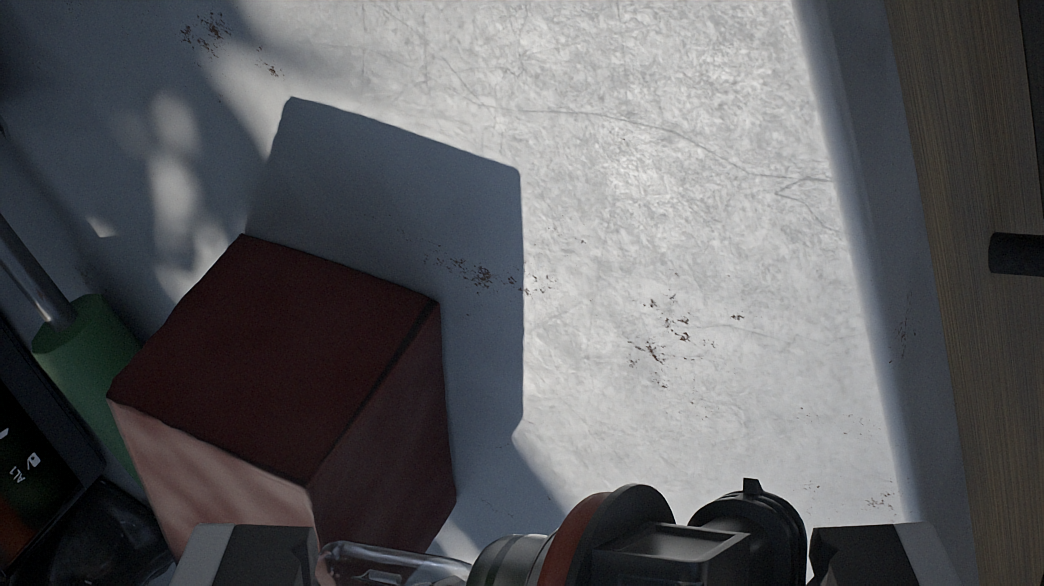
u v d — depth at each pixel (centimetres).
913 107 24.9
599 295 24.7
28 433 38.9
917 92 25.0
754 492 16.3
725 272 22.7
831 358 23.0
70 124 29.2
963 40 27.7
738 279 22.7
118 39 26.1
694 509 28.3
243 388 25.8
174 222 30.0
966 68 28.0
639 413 26.8
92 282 34.0
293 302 27.2
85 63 27.3
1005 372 33.5
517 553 15.1
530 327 26.4
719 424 25.8
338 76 23.8
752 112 20.0
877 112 20.6
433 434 29.4
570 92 21.5
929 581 14.5
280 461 24.6
